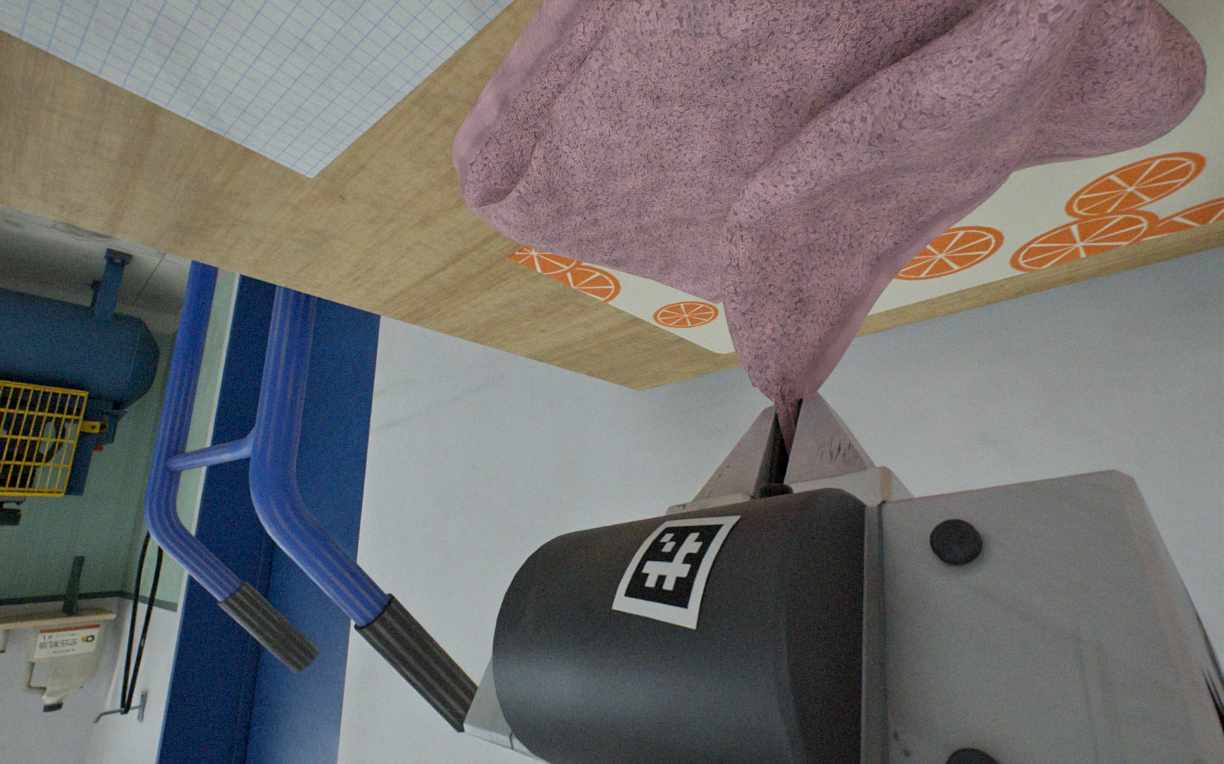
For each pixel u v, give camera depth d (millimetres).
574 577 94
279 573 1616
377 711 759
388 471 864
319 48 146
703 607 70
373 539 856
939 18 112
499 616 104
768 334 145
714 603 69
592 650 82
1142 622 55
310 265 259
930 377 373
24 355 1725
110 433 1928
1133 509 61
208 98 161
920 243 163
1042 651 59
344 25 140
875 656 71
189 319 594
